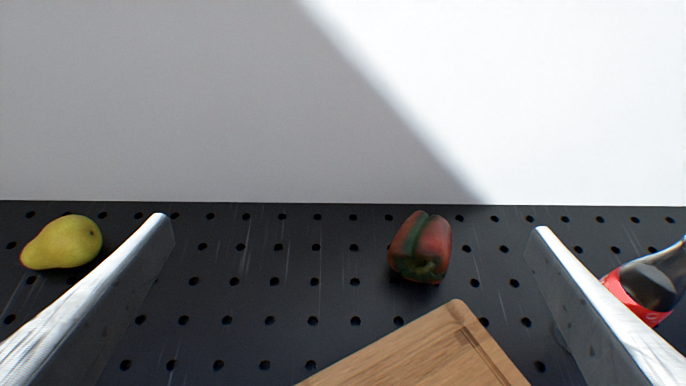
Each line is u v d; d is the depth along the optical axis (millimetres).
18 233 550
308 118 469
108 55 406
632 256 542
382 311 487
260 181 555
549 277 96
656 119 470
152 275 100
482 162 526
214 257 531
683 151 510
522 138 493
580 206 596
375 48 400
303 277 514
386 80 428
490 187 565
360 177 548
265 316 480
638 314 357
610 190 570
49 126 478
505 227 569
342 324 476
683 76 425
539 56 407
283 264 526
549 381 438
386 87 435
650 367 67
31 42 395
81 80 428
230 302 491
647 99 448
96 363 78
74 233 481
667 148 506
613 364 72
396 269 492
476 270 525
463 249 559
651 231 569
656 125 477
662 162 526
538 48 400
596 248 549
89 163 527
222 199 585
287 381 434
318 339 464
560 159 521
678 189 568
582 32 387
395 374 414
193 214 576
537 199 586
